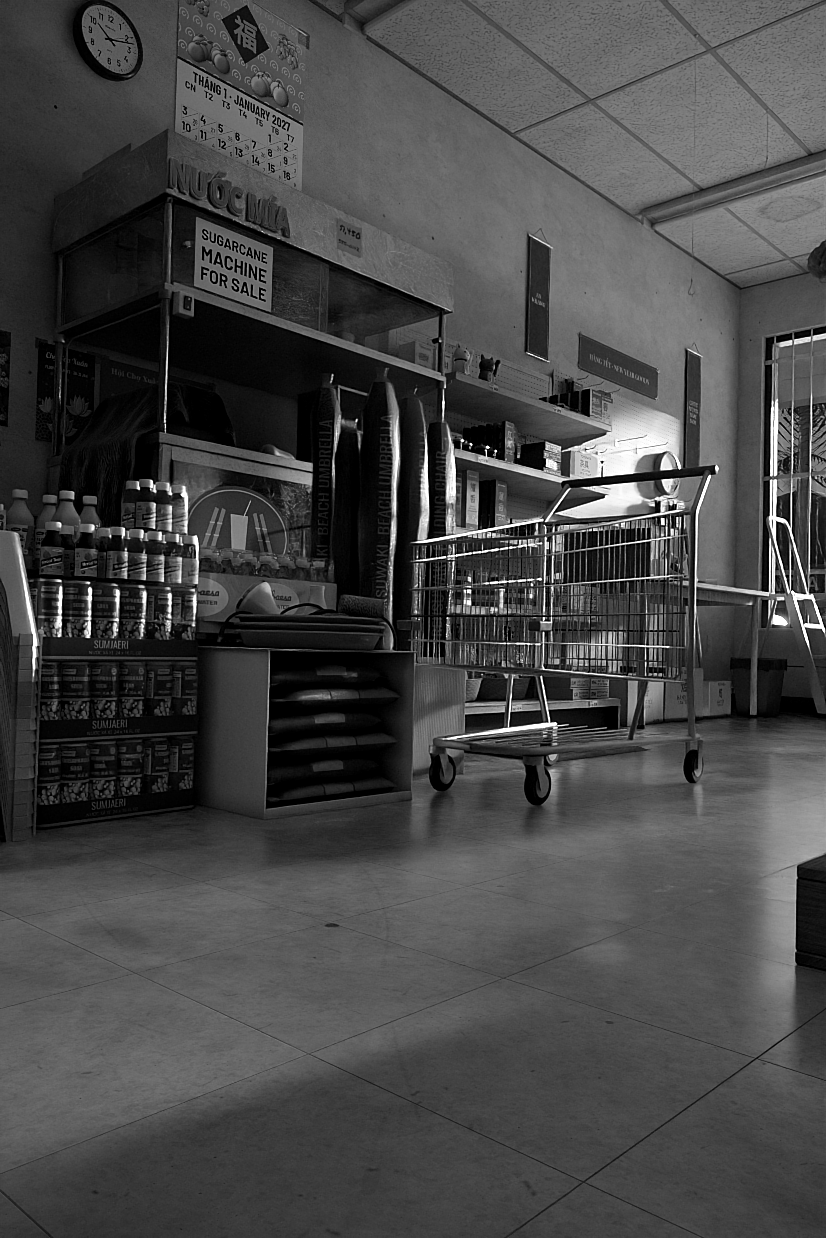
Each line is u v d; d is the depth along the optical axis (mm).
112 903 1413
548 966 1182
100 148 3267
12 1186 682
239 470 2854
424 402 4350
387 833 1987
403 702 2450
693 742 4151
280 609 2568
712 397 6652
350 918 1367
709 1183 708
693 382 6409
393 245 3315
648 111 4701
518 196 5007
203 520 2746
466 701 4108
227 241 2829
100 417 3049
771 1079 884
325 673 2257
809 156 5070
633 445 5825
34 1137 749
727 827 2153
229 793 2192
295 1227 643
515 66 4366
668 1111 818
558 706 4356
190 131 3526
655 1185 704
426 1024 992
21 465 3066
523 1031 980
